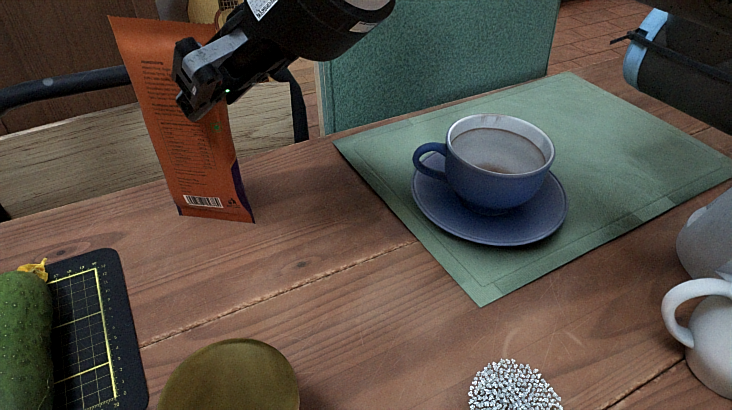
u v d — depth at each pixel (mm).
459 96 761
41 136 508
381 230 465
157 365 354
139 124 559
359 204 492
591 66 743
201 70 259
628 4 3113
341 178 522
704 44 370
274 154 551
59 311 384
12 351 308
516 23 740
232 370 256
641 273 434
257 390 248
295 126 637
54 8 1115
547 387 351
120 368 349
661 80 412
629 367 365
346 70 644
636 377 359
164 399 242
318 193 503
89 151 546
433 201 469
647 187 519
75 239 445
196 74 261
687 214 496
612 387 352
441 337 379
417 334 381
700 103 393
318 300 402
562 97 661
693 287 317
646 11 3032
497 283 416
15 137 494
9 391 289
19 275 359
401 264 434
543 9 753
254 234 456
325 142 571
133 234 451
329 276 421
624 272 435
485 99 652
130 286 407
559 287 420
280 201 492
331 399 339
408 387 348
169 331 376
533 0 733
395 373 355
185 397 244
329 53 272
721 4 187
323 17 242
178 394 245
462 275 421
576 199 499
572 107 641
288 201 492
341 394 342
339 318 389
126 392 336
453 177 442
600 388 351
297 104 618
